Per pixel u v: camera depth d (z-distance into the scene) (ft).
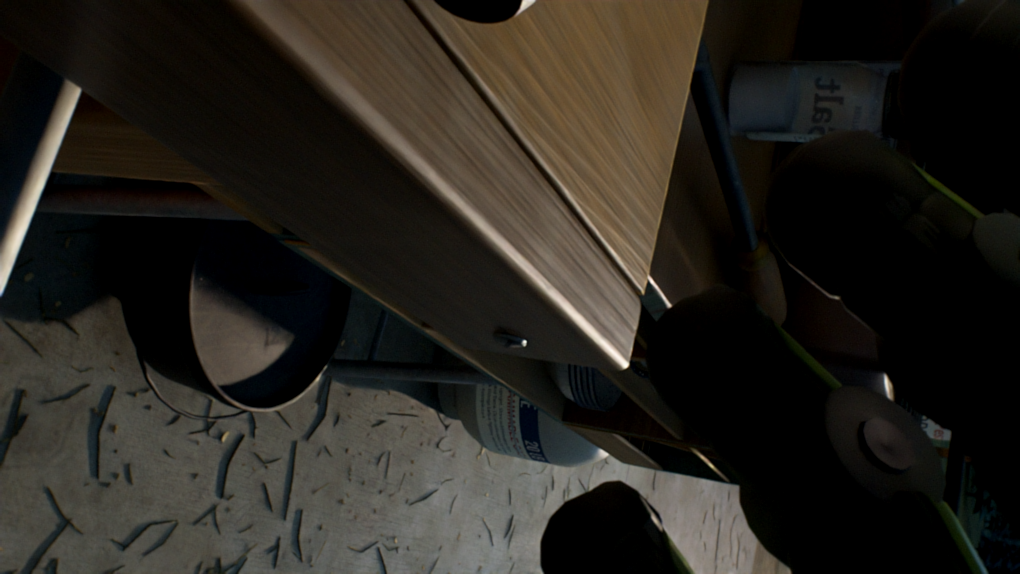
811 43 2.359
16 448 3.627
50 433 3.754
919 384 0.286
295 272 4.174
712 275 1.763
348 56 0.385
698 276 1.677
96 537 4.015
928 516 0.285
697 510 13.508
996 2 0.234
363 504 5.808
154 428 4.234
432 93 0.444
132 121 0.467
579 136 0.610
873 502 0.285
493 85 0.500
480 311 0.666
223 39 0.358
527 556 8.186
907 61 0.249
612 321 0.701
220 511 4.678
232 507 4.753
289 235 2.524
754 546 17.879
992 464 0.260
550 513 8.544
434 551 6.684
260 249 3.958
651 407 3.753
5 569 3.643
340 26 0.378
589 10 0.602
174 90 0.417
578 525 0.307
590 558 0.302
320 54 0.370
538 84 0.548
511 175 0.527
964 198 2.145
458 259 0.558
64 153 0.896
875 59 2.181
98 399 3.943
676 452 5.356
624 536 0.304
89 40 0.388
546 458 6.175
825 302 2.045
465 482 6.973
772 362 0.307
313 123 0.414
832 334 2.017
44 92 0.586
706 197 1.665
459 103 0.468
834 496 0.291
